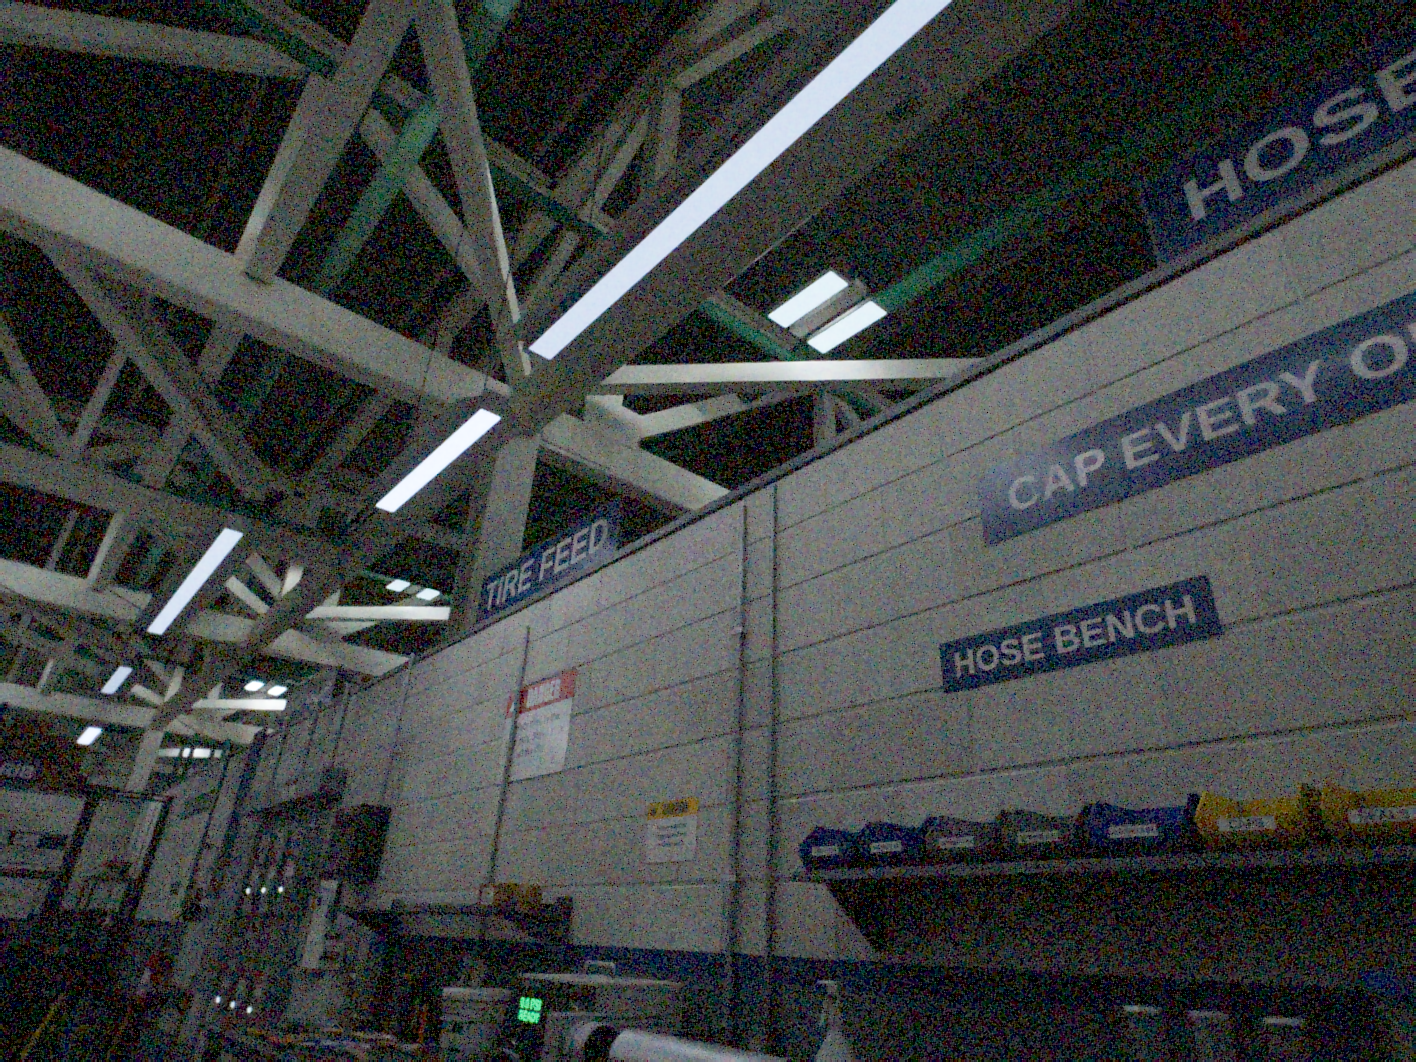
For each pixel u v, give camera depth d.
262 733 6.422
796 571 2.426
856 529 2.291
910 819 1.852
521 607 3.784
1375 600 1.329
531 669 3.523
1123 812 1.466
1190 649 1.517
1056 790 1.621
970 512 2.008
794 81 2.052
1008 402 2.031
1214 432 1.614
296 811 5.376
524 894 2.691
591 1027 1.708
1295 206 1.630
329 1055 2.468
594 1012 1.844
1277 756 1.359
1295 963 1.253
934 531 2.076
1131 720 1.556
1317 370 1.507
